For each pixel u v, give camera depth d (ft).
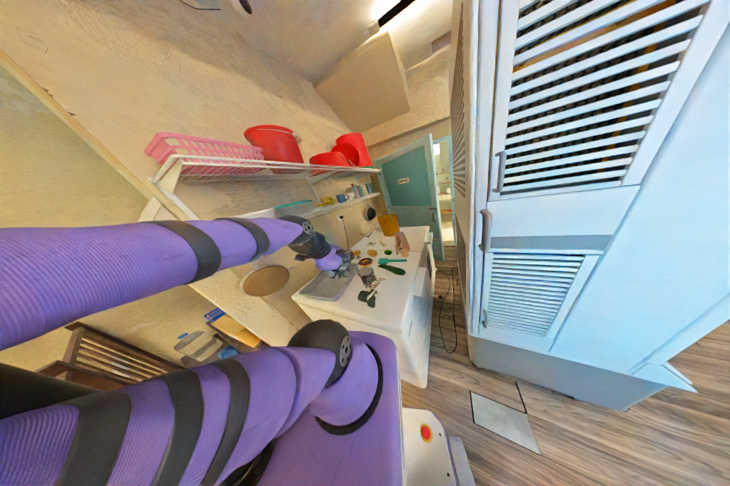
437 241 6.166
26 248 0.211
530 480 1.770
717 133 0.622
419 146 4.643
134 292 0.291
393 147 6.210
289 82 3.624
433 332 3.672
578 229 0.973
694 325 1.023
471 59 0.759
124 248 0.281
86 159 3.020
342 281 2.719
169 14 2.031
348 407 0.761
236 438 0.333
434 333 3.644
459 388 2.636
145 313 3.476
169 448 0.255
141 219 1.769
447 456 1.681
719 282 0.861
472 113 0.863
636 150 0.724
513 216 1.073
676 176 0.718
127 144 1.692
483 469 1.891
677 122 0.645
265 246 0.556
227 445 0.317
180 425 0.277
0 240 0.206
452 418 2.332
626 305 1.114
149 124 1.830
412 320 2.102
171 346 3.760
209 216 2.235
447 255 6.977
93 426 0.227
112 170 3.249
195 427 0.288
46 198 2.693
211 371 0.391
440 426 1.891
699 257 0.837
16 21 1.279
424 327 2.885
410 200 6.294
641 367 1.357
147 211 1.808
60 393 0.418
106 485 0.207
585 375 1.748
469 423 2.254
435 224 5.771
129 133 1.708
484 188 1.045
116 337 3.159
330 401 0.741
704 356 2.425
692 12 0.572
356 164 4.420
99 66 1.582
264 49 3.126
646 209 0.813
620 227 0.893
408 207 6.578
